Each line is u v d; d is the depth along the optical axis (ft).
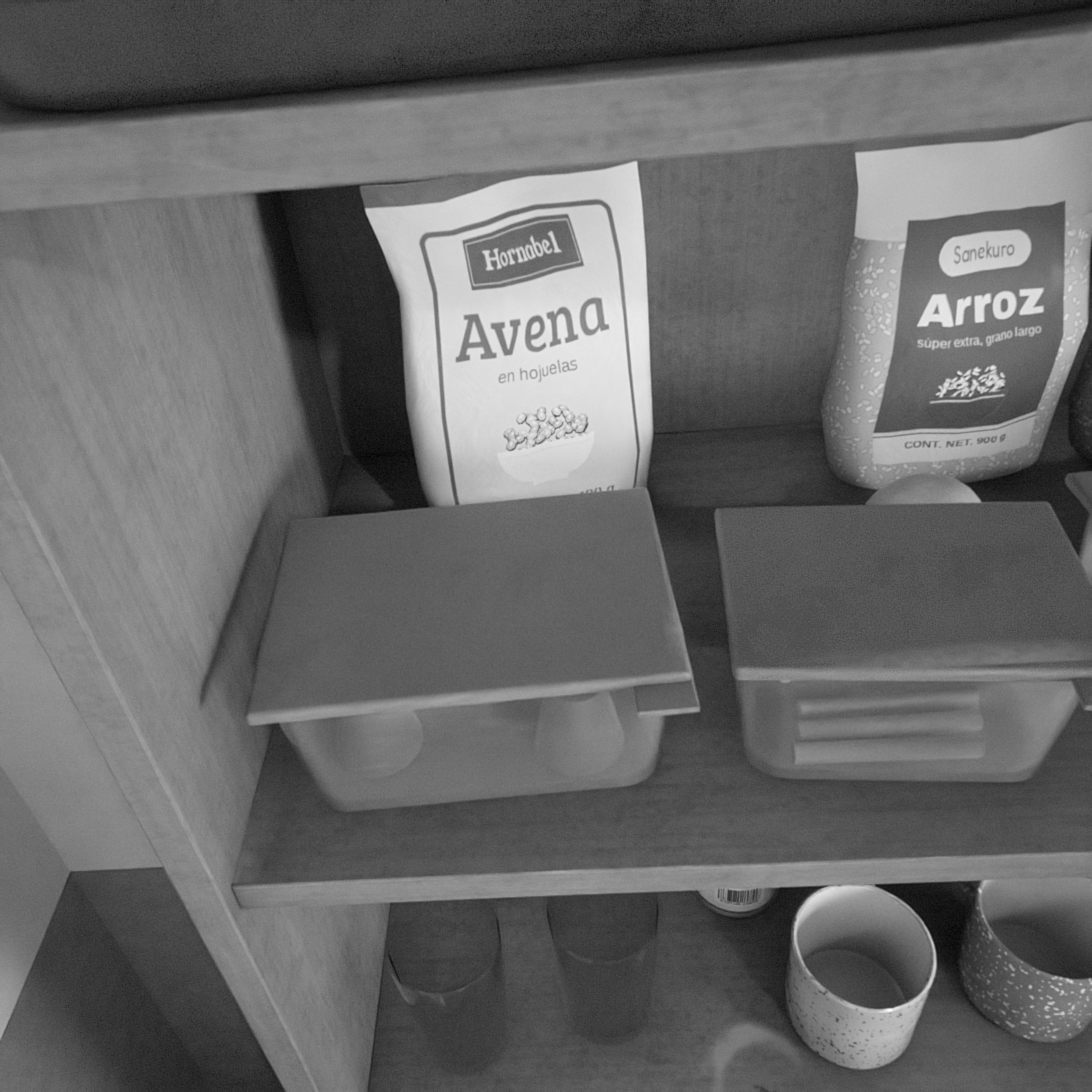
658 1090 2.065
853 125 0.723
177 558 1.290
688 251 1.931
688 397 2.137
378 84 0.743
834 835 1.389
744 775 1.477
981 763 1.461
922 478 1.673
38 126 0.729
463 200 1.576
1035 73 0.701
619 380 1.764
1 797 2.980
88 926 3.422
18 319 0.956
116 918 3.510
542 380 1.698
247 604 1.542
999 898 2.197
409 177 0.748
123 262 1.189
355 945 2.084
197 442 1.381
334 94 0.732
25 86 0.714
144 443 1.214
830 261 1.943
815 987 1.943
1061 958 2.196
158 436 1.255
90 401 1.086
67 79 0.708
